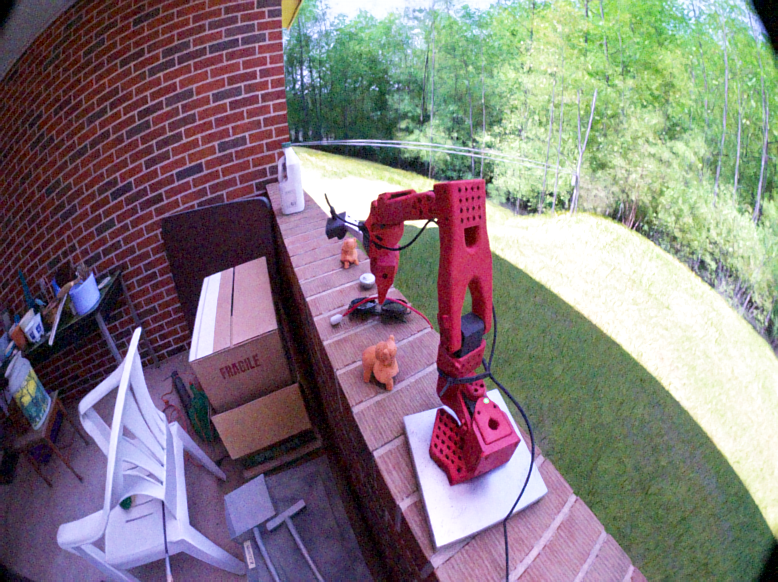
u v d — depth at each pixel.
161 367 1.534
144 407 0.530
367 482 0.432
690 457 0.787
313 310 0.541
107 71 0.619
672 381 1.424
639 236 6.452
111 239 1.058
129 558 0.341
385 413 0.359
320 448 1.000
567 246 4.209
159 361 1.567
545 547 0.195
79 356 1.068
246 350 0.708
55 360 0.887
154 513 0.500
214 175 1.352
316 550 0.584
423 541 0.228
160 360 1.566
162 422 0.635
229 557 0.656
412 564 0.290
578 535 0.191
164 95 0.953
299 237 0.837
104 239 1.020
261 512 0.647
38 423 0.416
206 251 1.296
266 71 1.240
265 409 0.784
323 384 0.682
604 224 6.133
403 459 0.305
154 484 0.454
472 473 0.253
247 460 0.851
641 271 3.259
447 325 0.247
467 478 0.257
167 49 0.828
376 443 0.324
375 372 0.379
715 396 1.036
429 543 0.225
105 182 0.905
